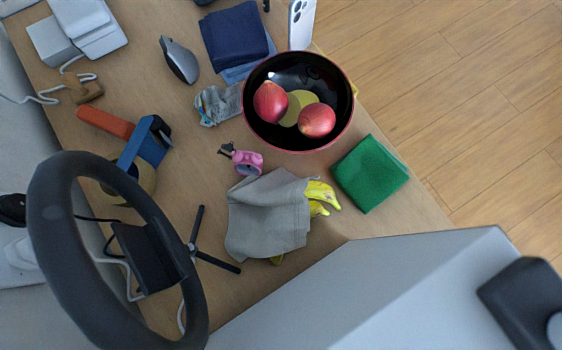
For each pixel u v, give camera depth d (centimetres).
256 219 55.5
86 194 58.9
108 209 58.2
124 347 20.2
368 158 58.7
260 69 58.1
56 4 58.4
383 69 168.1
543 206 148.9
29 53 66.9
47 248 19.3
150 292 30.5
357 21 176.0
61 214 20.8
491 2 179.5
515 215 147.8
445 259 17.9
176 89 64.7
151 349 21.7
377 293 19.6
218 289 54.6
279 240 50.4
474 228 19.9
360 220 57.7
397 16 176.9
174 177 59.8
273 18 69.3
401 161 60.7
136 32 68.3
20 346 32.2
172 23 68.9
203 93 61.1
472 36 173.5
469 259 17.5
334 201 55.9
